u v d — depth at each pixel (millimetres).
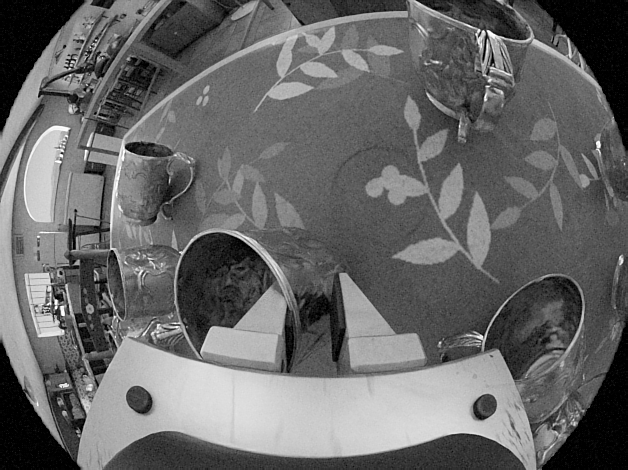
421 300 144
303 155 183
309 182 180
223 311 134
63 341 1763
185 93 263
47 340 1329
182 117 264
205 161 236
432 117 138
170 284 192
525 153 104
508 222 116
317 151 178
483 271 125
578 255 77
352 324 65
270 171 196
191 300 112
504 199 117
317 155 178
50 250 1598
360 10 419
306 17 754
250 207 205
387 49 145
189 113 256
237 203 212
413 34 77
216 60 1381
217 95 231
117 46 428
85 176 2222
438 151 138
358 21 150
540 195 100
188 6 1003
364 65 156
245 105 211
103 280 1772
